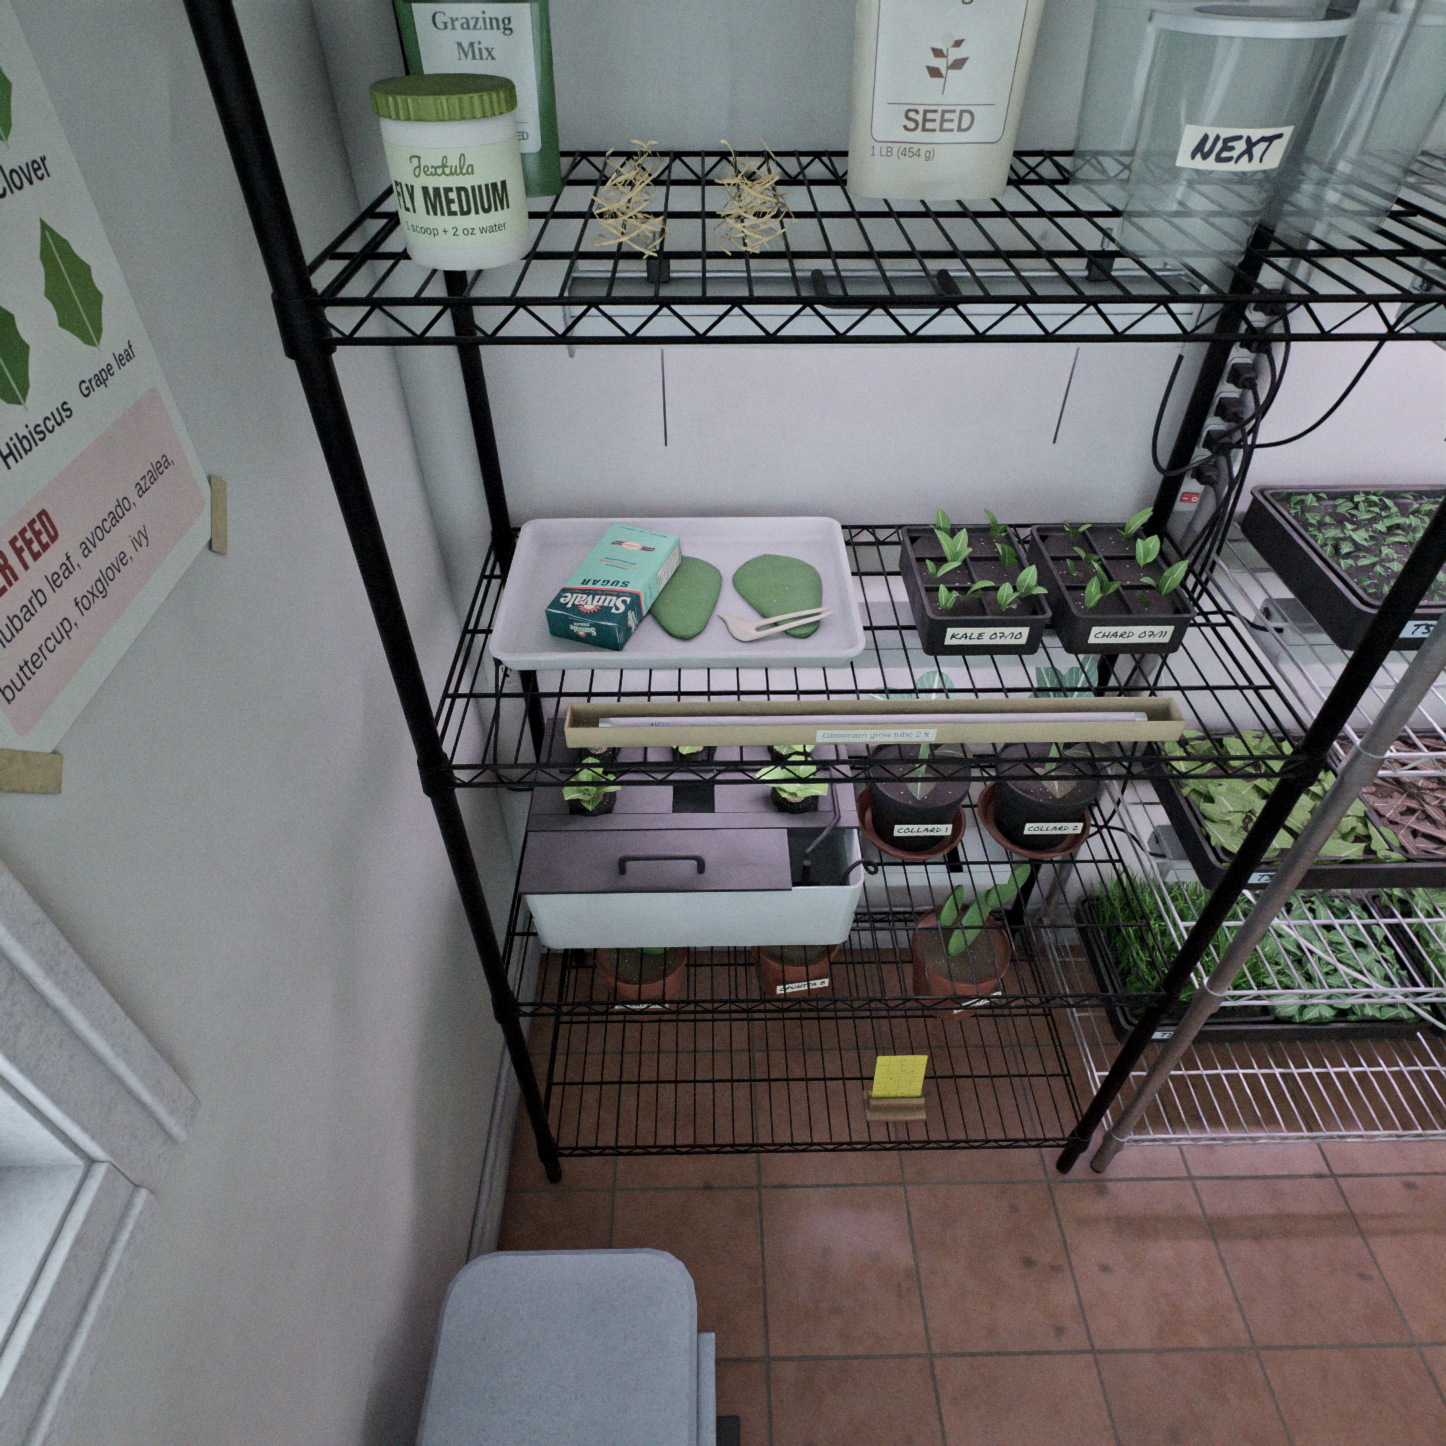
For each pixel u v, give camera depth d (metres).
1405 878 1.327
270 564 0.789
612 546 1.102
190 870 0.663
